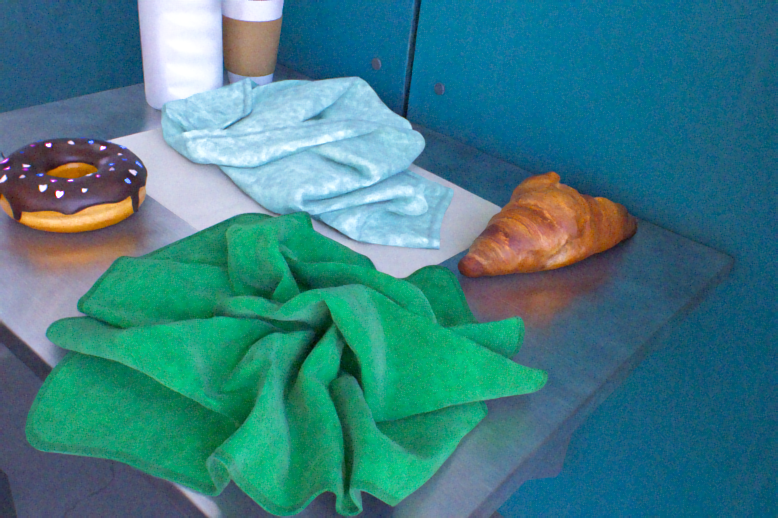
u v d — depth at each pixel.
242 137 0.620
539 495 0.818
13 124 0.652
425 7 0.698
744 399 0.624
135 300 0.451
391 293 0.425
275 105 0.683
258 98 0.721
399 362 0.408
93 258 0.498
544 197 0.523
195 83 0.695
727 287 0.600
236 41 0.737
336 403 0.392
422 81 0.729
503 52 0.659
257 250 0.452
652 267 0.559
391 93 0.760
